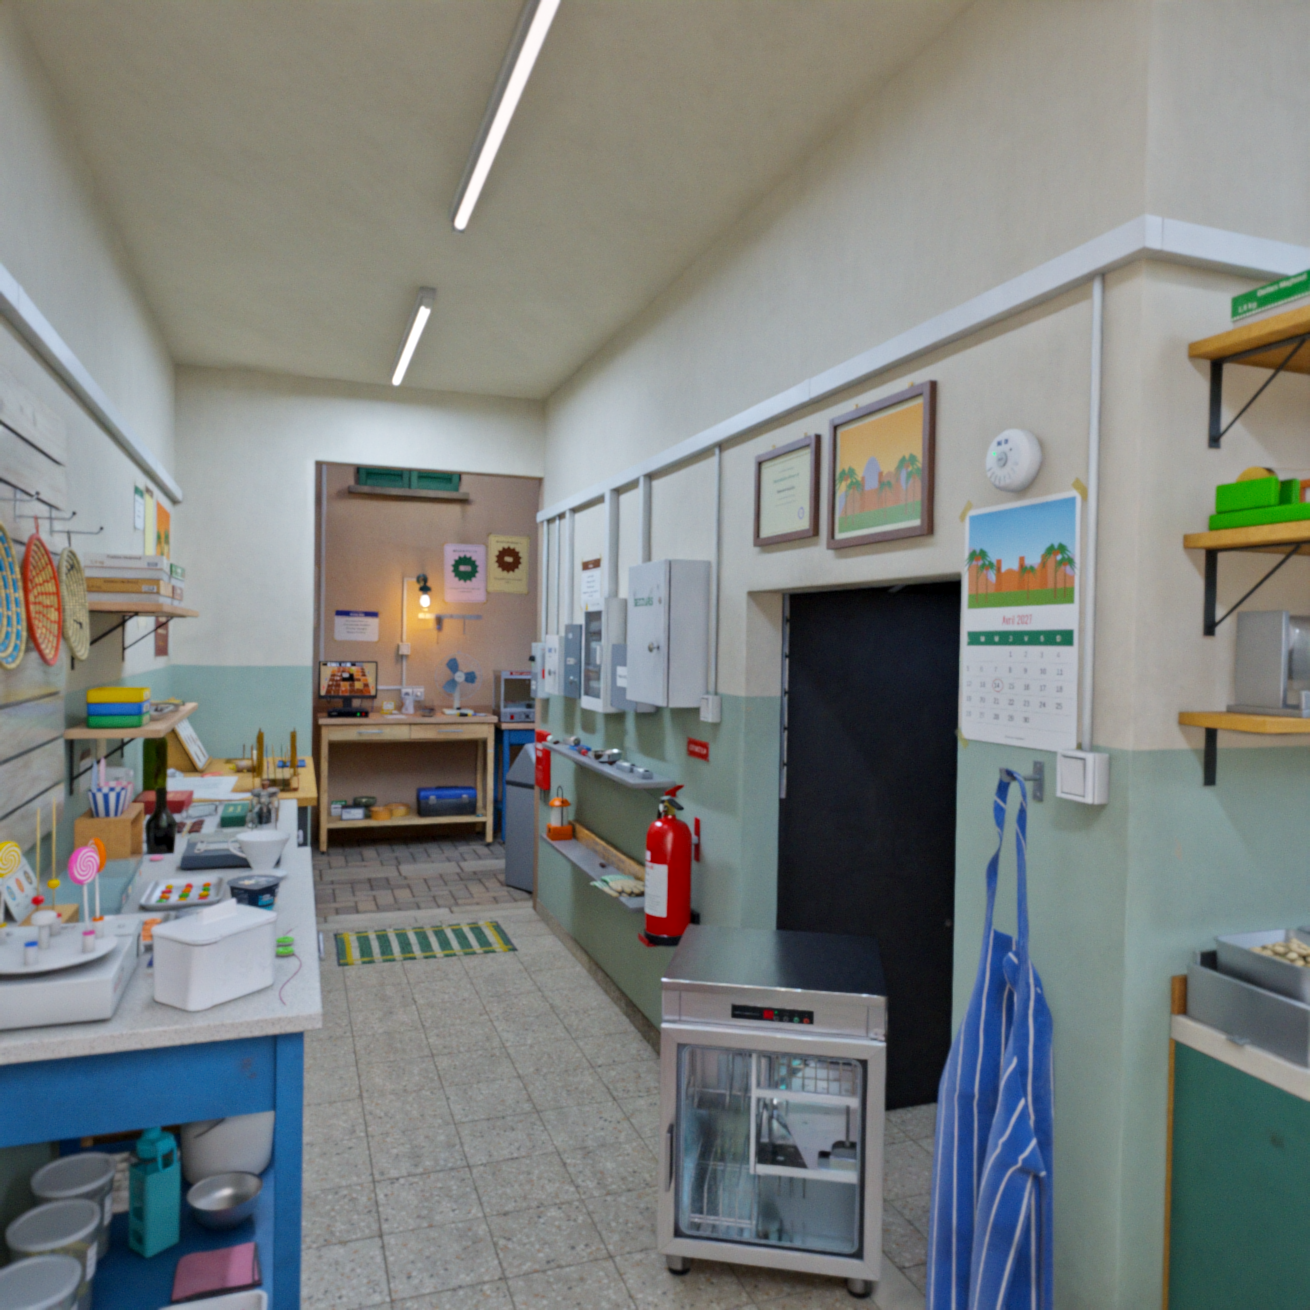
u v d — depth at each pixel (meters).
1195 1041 1.535
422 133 2.459
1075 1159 1.644
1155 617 1.556
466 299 3.665
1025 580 1.769
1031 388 1.764
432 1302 2.174
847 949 2.493
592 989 4.130
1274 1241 1.408
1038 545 1.739
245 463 4.729
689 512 3.289
